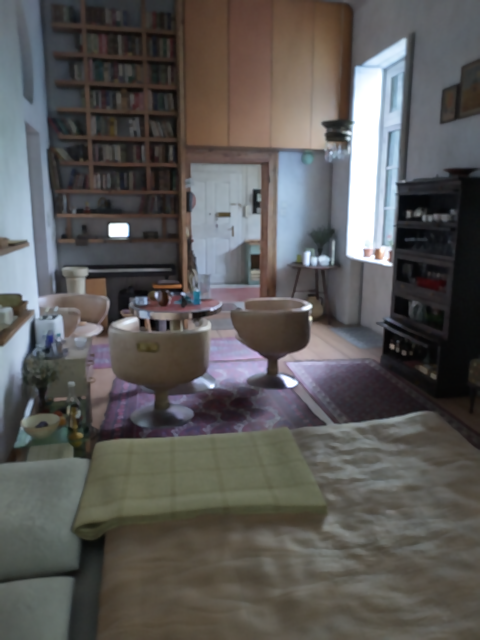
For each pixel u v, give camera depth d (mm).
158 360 3266
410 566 1387
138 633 1152
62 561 1448
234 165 9901
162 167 6447
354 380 4460
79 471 1866
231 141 6125
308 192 6920
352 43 6162
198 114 5991
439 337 4090
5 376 2921
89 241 6303
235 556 1410
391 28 5248
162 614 1200
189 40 5814
